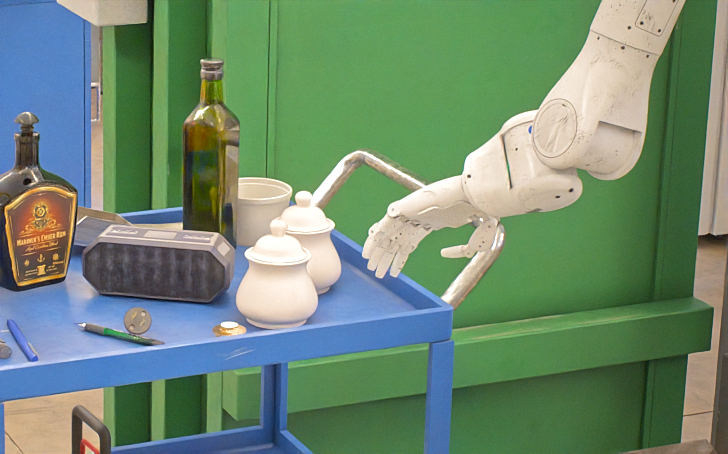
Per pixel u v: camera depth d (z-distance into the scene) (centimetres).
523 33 339.1
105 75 371.3
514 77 340.7
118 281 273.6
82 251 291.0
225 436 312.3
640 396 367.6
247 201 290.8
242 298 262.9
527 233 349.8
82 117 556.9
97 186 623.4
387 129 334.8
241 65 321.6
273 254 260.8
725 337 359.5
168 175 349.2
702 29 350.4
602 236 355.5
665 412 369.5
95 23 346.4
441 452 266.9
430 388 263.8
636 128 231.2
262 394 313.2
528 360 348.5
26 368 242.6
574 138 228.4
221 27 321.3
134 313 256.7
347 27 327.3
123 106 369.4
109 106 371.0
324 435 346.2
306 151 330.6
